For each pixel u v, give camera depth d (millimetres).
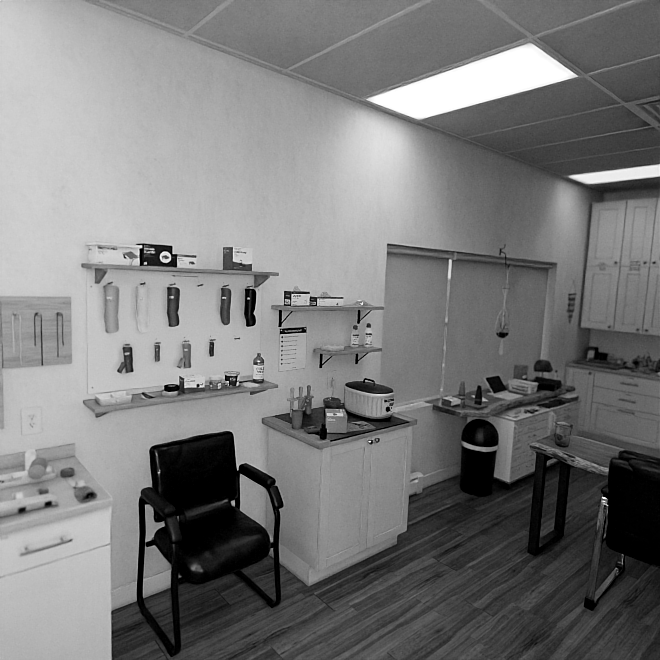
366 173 3505
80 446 2444
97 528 1978
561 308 5788
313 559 2862
